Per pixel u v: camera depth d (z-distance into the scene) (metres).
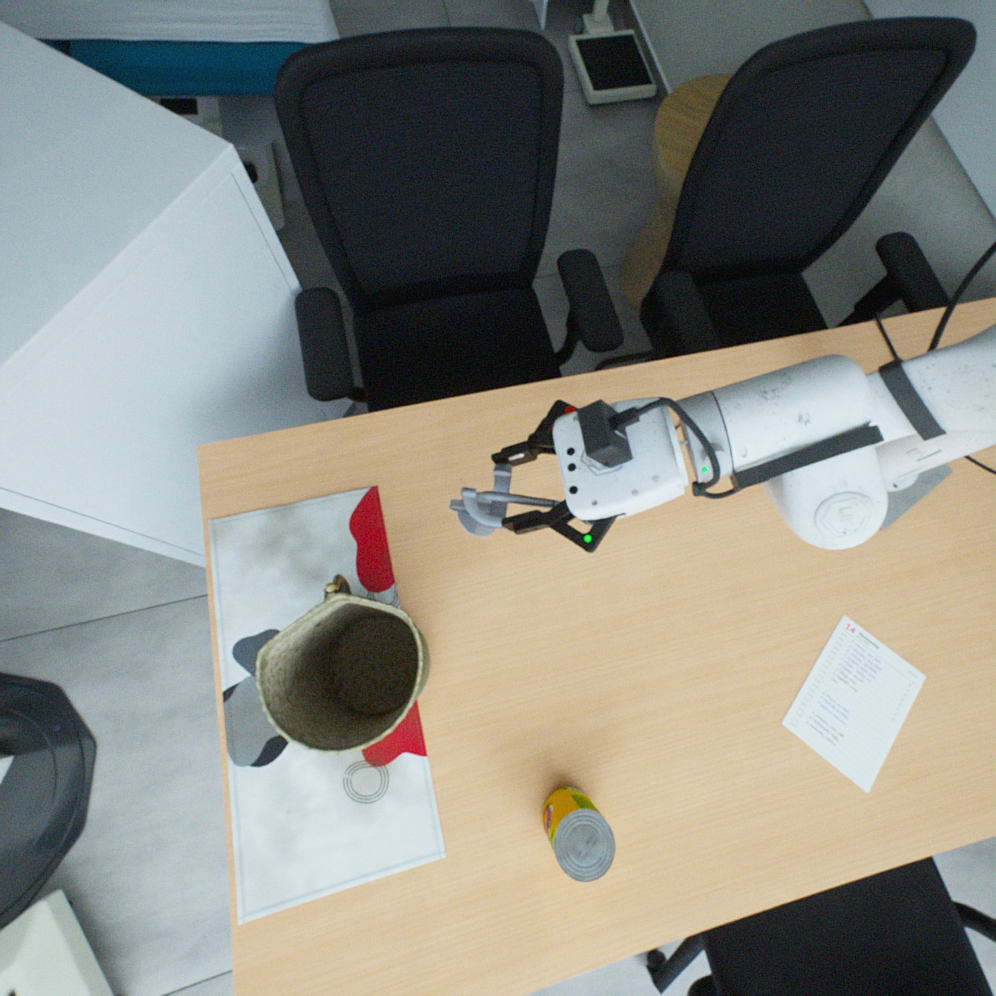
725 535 0.813
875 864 0.691
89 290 0.657
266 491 0.781
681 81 1.972
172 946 1.209
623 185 2.001
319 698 0.618
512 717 0.712
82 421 0.738
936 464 0.763
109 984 1.184
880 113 0.998
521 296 1.258
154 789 1.296
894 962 0.893
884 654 0.774
